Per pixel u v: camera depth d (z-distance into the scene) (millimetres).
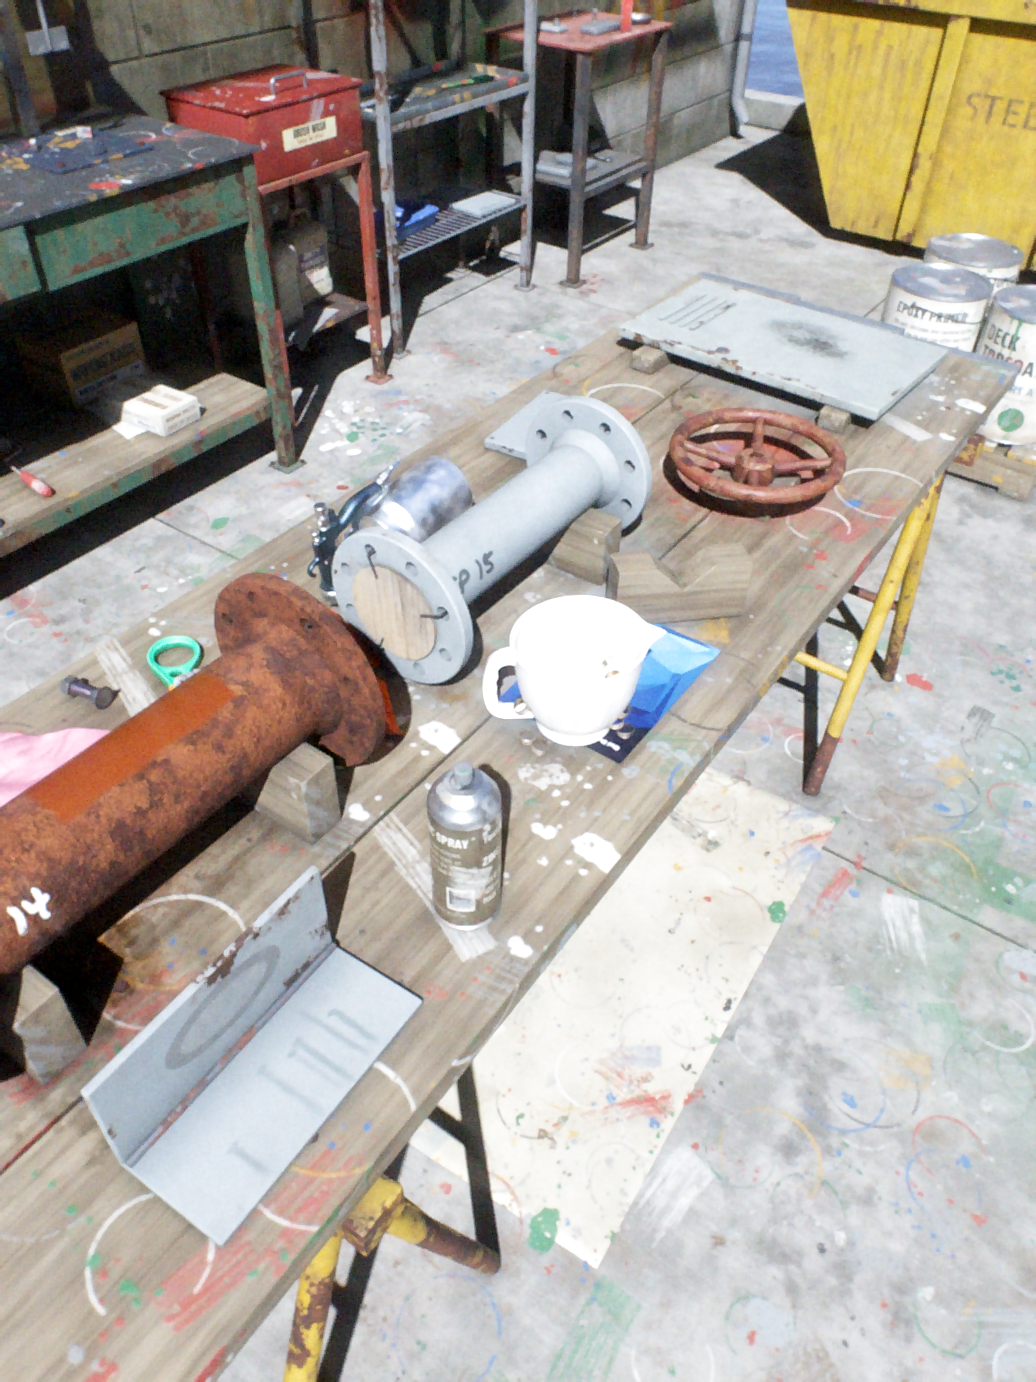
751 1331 1399
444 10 3673
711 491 1432
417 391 3431
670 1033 1725
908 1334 1403
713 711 1194
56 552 2711
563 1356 1375
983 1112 1636
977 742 2254
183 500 2909
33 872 803
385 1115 834
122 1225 768
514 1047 1700
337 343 3694
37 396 2870
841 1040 1723
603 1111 1623
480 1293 1429
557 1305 1420
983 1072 1686
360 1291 1428
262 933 833
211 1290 737
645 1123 1610
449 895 935
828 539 1463
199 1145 805
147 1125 798
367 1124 828
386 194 3273
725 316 1914
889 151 4220
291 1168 801
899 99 4099
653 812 1079
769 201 4977
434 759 1129
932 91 3981
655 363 1835
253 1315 733
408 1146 1577
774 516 1504
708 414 1562
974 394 1808
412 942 955
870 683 2391
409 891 998
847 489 1564
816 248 4512
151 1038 758
